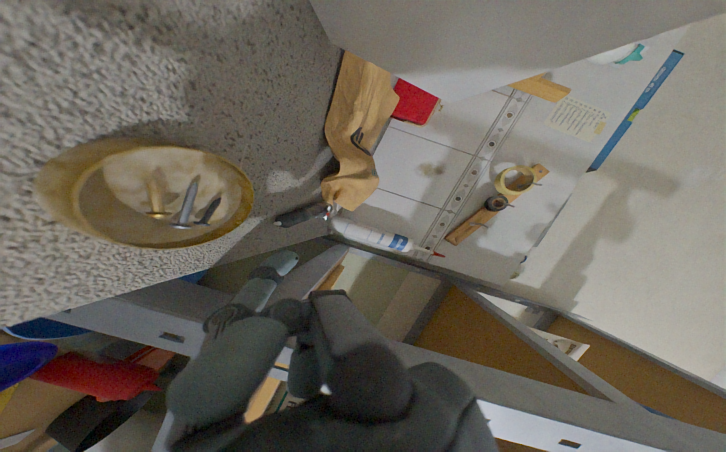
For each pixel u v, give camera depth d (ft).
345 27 0.316
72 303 0.207
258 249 0.530
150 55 0.169
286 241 0.693
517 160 1.378
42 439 1.097
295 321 0.204
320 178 0.687
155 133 0.199
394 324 1.840
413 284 1.766
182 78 0.196
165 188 0.232
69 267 0.190
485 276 1.536
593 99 1.305
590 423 0.381
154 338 0.331
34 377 0.893
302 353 0.271
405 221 1.431
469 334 1.187
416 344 1.699
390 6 0.248
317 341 0.168
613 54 1.039
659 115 1.504
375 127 0.958
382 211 1.418
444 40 0.275
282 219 0.510
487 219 1.404
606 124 1.333
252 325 0.166
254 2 0.221
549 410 0.381
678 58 1.302
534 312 1.801
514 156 1.373
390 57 0.357
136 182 0.203
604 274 1.741
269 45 0.264
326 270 0.809
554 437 0.365
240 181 0.327
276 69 0.293
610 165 1.572
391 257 1.640
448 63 0.321
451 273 1.745
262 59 0.264
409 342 1.748
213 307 0.374
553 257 1.714
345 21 0.302
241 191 0.347
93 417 1.119
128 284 0.252
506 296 1.706
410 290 1.777
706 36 1.408
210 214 0.294
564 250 1.702
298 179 0.538
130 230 0.221
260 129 0.323
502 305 1.800
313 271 0.750
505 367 0.883
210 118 0.241
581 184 1.600
